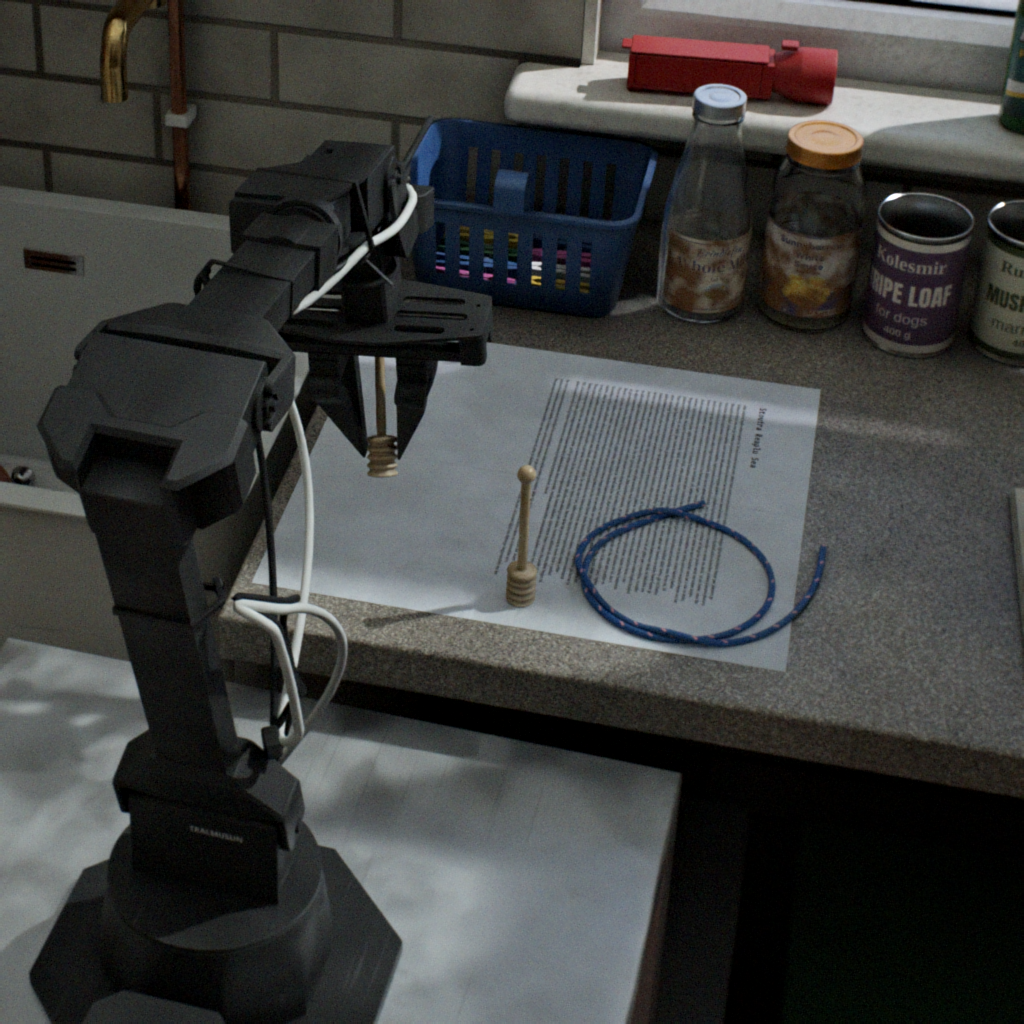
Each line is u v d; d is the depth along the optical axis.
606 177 1.960
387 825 1.413
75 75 2.041
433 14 1.922
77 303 2.078
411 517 1.588
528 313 1.827
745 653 1.466
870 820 2.251
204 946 1.221
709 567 1.543
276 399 1.061
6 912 1.348
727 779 2.270
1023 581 1.517
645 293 1.856
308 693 1.727
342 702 1.871
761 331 1.807
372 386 1.732
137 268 2.044
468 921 1.345
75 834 1.404
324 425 1.685
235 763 1.194
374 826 1.412
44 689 1.520
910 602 1.513
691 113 1.837
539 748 1.475
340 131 2.003
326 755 1.467
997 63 1.852
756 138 1.829
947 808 2.219
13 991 1.296
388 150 1.322
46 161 2.096
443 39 1.932
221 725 1.166
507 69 1.931
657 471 1.639
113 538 1.049
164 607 1.082
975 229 1.899
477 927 1.341
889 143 1.804
